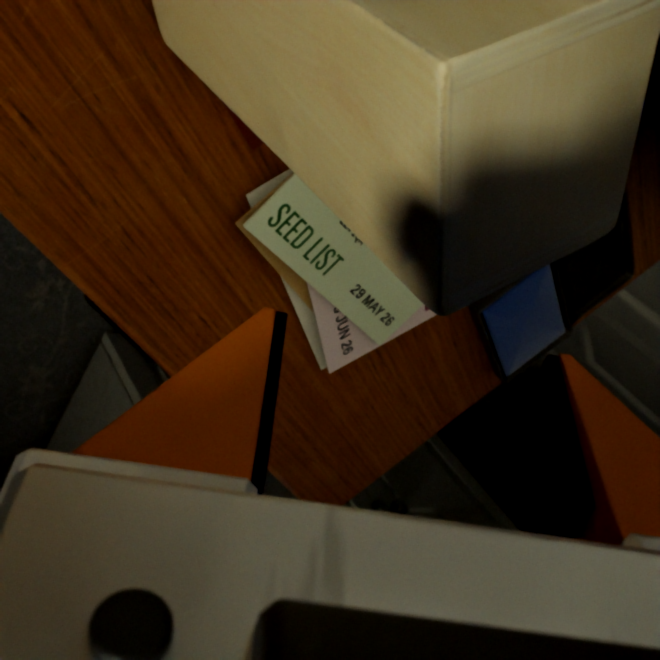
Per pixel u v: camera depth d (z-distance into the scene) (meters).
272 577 0.064
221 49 0.286
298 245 0.452
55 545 0.063
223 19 0.270
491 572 0.068
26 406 1.412
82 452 0.098
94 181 0.379
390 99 0.191
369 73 0.195
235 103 0.298
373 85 0.196
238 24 0.260
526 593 0.067
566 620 0.065
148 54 0.354
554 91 0.187
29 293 1.273
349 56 0.200
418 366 0.610
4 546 0.062
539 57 0.178
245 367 0.117
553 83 0.186
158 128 0.378
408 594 0.065
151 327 0.452
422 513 1.468
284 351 0.522
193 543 0.065
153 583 0.062
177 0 0.306
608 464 0.112
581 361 1.874
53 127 0.353
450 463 1.701
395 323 0.542
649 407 1.707
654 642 0.065
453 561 0.068
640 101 0.206
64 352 1.381
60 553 0.063
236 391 0.112
